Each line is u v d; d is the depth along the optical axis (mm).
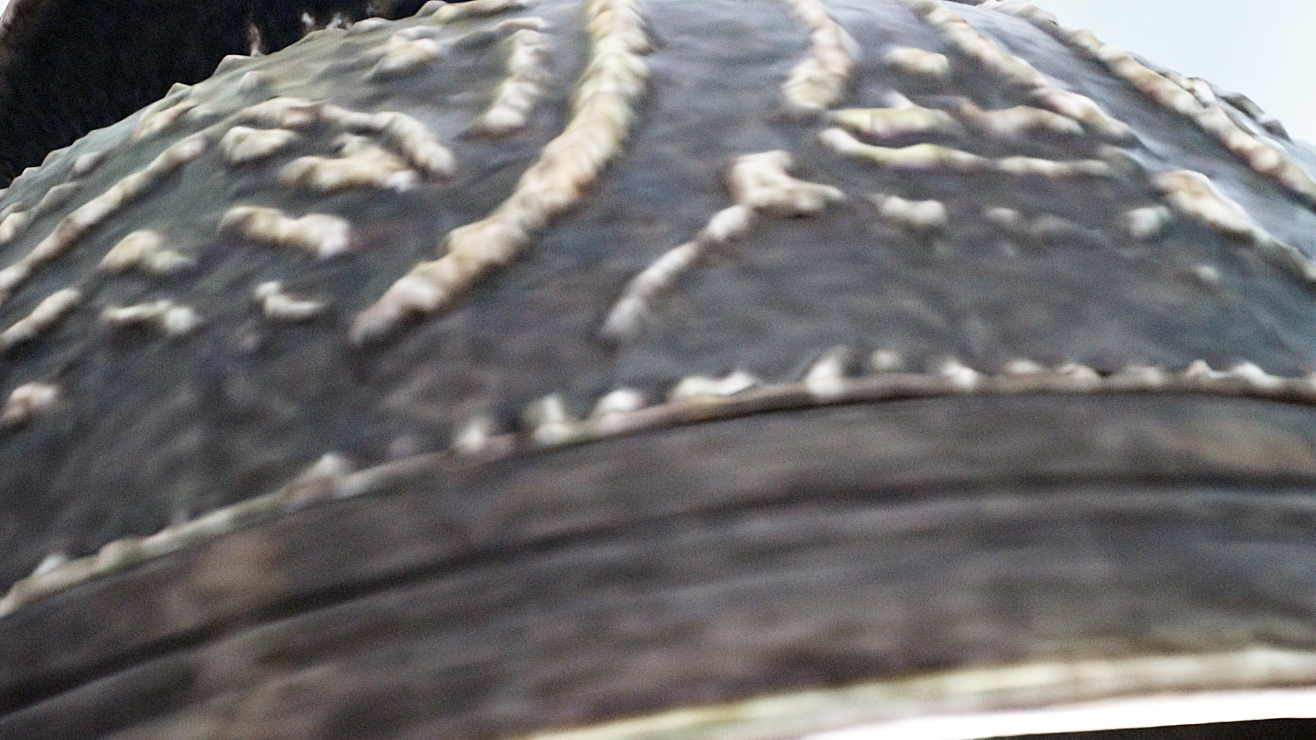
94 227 108
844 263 97
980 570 84
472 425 91
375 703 82
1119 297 98
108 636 88
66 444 97
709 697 81
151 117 116
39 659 88
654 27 112
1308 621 85
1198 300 99
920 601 83
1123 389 92
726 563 85
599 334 94
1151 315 97
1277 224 106
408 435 91
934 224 99
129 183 110
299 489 90
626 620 83
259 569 88
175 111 115
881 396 90
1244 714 83
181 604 88
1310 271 103
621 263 97
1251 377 94
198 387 96
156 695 85
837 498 87
